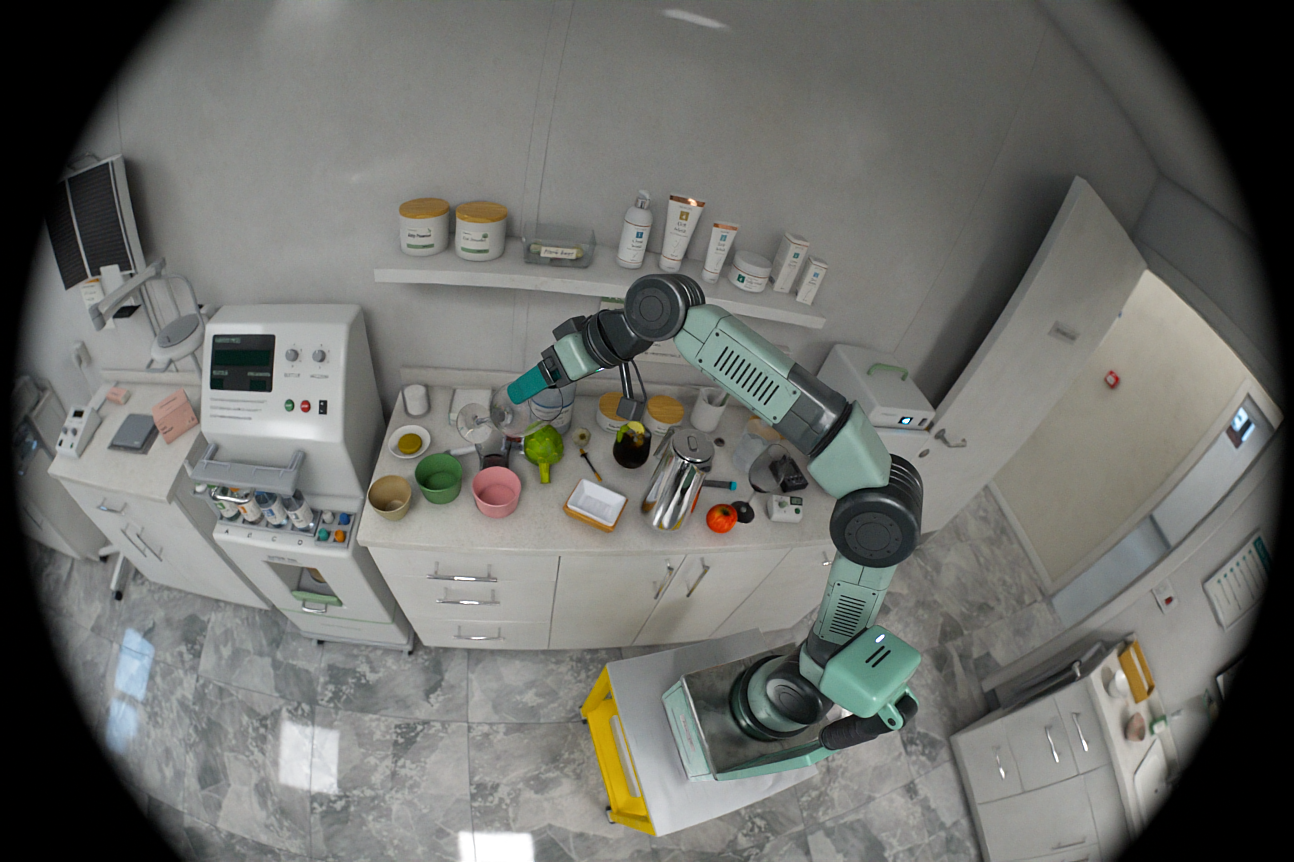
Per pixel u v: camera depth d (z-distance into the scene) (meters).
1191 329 1.313
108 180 0.436
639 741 0.821
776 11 0.653
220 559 0.967
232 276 0.820
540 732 1.347
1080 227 0.848
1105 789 0.647
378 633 1.238
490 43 0.641
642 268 0.961
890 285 1.199
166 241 0.672
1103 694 0.850
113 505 0.715
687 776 0.732
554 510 1.013
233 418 0.771
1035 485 2.566
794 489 1.225
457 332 1.109
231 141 0.593
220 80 0.481
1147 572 1.008
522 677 1.481
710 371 0.456
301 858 0.708
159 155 0.516
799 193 0.973
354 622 1.163
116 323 0.739
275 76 0.539
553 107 0.764
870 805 1.281
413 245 0.788
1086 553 2.053
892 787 1.341
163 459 0.780
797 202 0.990
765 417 0.446
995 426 1.529
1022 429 1.643
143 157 0.493
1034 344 1.194
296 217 0.782
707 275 0.972
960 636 1.963
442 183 0.831
